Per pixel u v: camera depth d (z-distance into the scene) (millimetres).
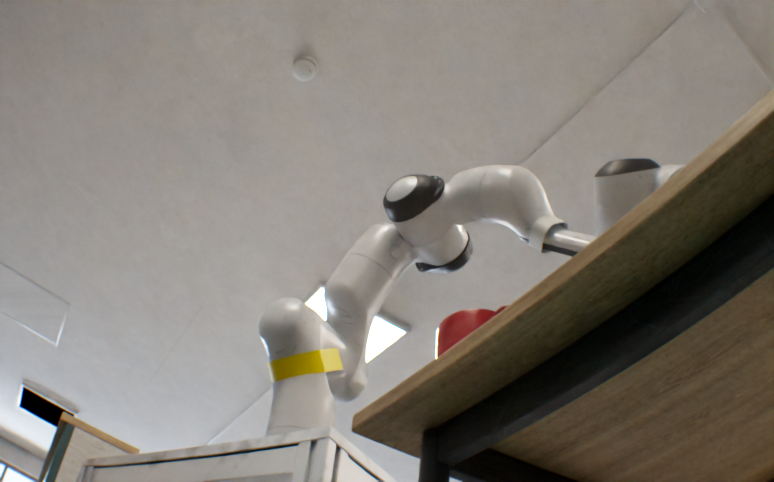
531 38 2187
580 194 2671
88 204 2935
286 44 2283
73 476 1225
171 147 2657
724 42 2071
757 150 313
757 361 451
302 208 2853
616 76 2242
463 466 523
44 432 5088
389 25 2204
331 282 1114
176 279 3271
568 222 2787
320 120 2518
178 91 2451
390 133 2539
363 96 2426
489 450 557
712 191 338
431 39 2231
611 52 2184
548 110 2397
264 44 2286
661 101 2302
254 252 3075
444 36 2218
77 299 3501
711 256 359
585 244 952
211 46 2299
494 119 2451
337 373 1052
